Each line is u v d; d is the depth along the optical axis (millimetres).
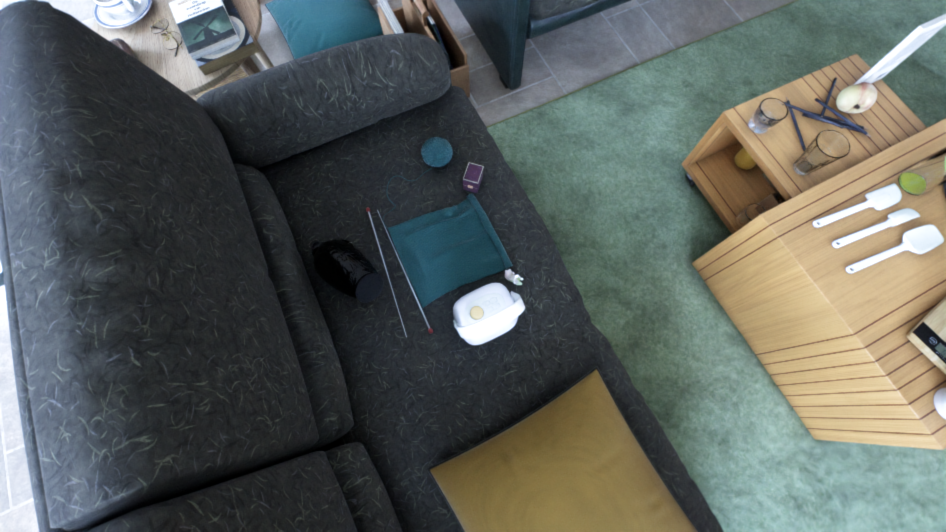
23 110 558
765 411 1265
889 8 1741
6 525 1219
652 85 1637
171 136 727
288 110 951
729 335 1340
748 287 1220
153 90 752
